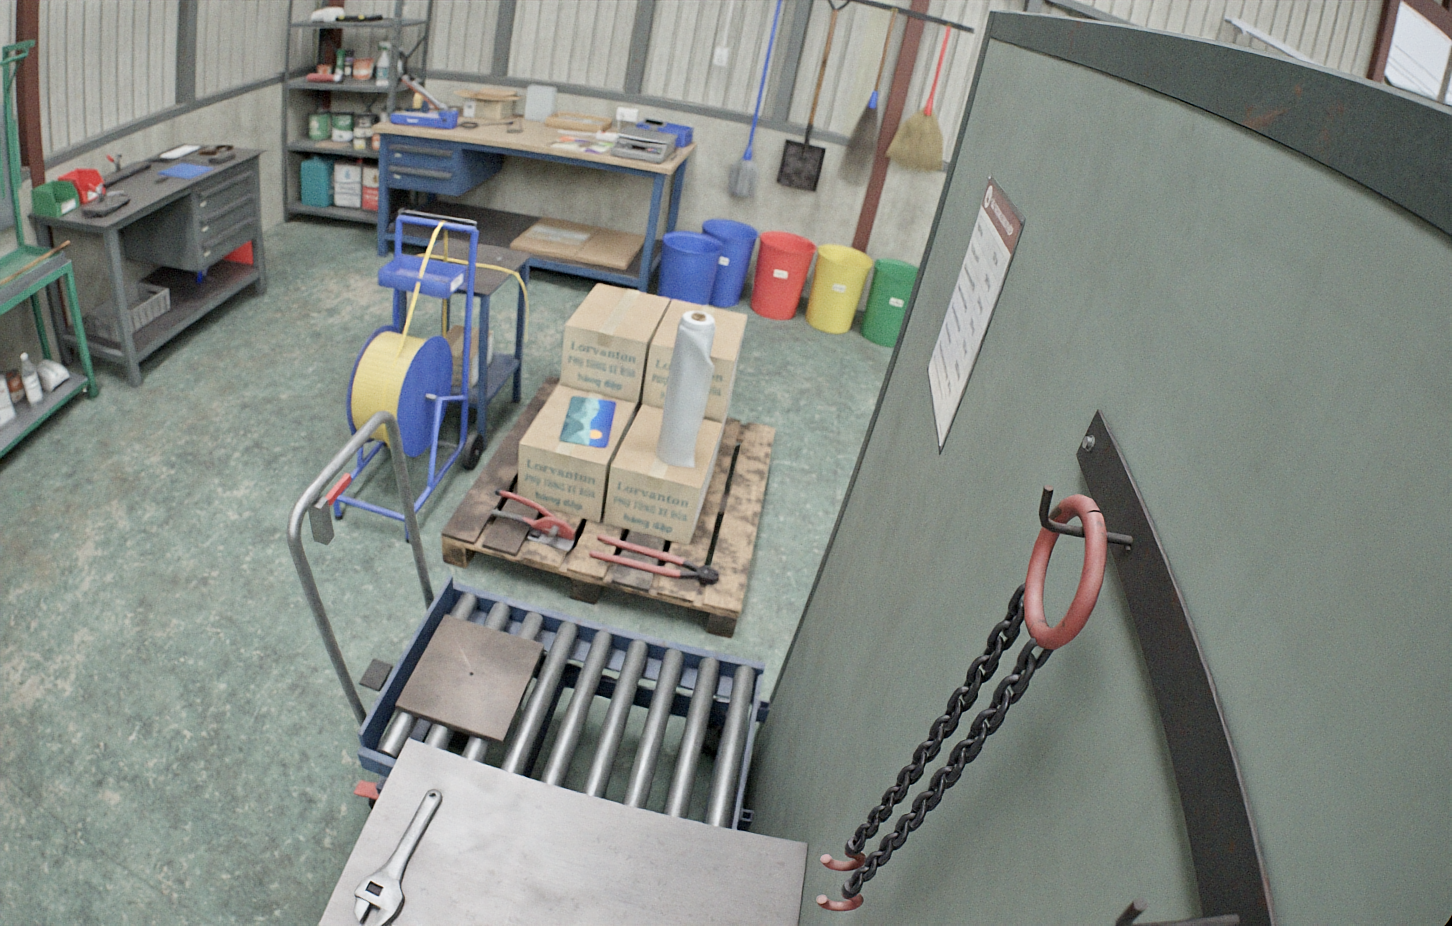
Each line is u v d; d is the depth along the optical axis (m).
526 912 0.863
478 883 0.883
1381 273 0.219
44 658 1.681
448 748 1.918
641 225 4.826
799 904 0.940
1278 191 0.302
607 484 2.592
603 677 1.913
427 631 1.766
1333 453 0.241
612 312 2.819
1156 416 0.412
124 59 2.781
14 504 2.122
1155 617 0.349
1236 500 0.310
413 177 4.108
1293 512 0.262
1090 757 0.380
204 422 2.816
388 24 3.872
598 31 4.260
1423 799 0.140
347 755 1.812
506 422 3.226
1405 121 0.195
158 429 2.708
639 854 0.974
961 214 1.088
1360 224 0.233
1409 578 0.181
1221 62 0.359
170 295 3.306
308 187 4.597
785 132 4.363
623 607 2.495
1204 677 0.289
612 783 1.939
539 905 0.876
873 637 1.038
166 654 1.880
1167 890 0.260
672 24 4.183
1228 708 0.271
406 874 0.866
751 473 3.003
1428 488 0.180
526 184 4.779
